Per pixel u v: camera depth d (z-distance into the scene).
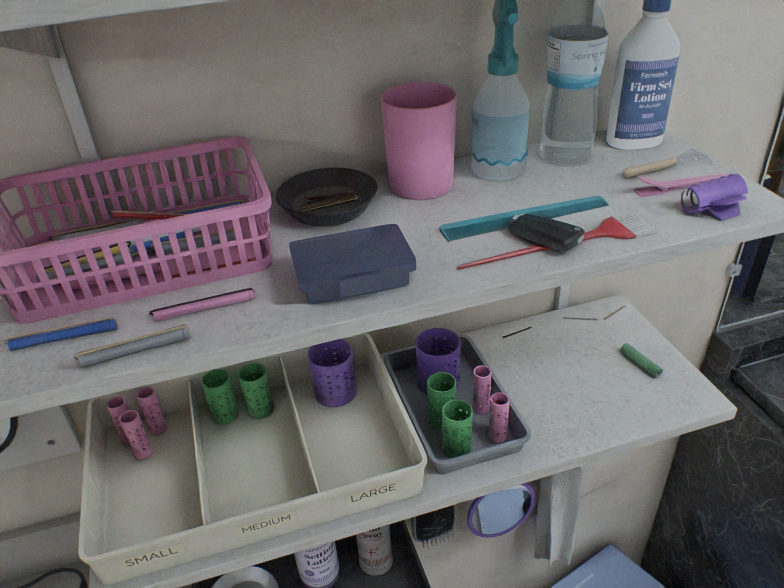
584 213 0.698
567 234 0.632
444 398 0.805
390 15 0.714
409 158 0.709
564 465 0.796
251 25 0.678
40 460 0.884
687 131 0.923
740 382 1.174
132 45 0.655
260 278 0.633
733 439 1.191
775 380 1.148
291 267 0.645
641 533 1.537
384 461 0.804
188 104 0.703
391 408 0.845
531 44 0.781
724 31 0.850
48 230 0.701
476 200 0.732
